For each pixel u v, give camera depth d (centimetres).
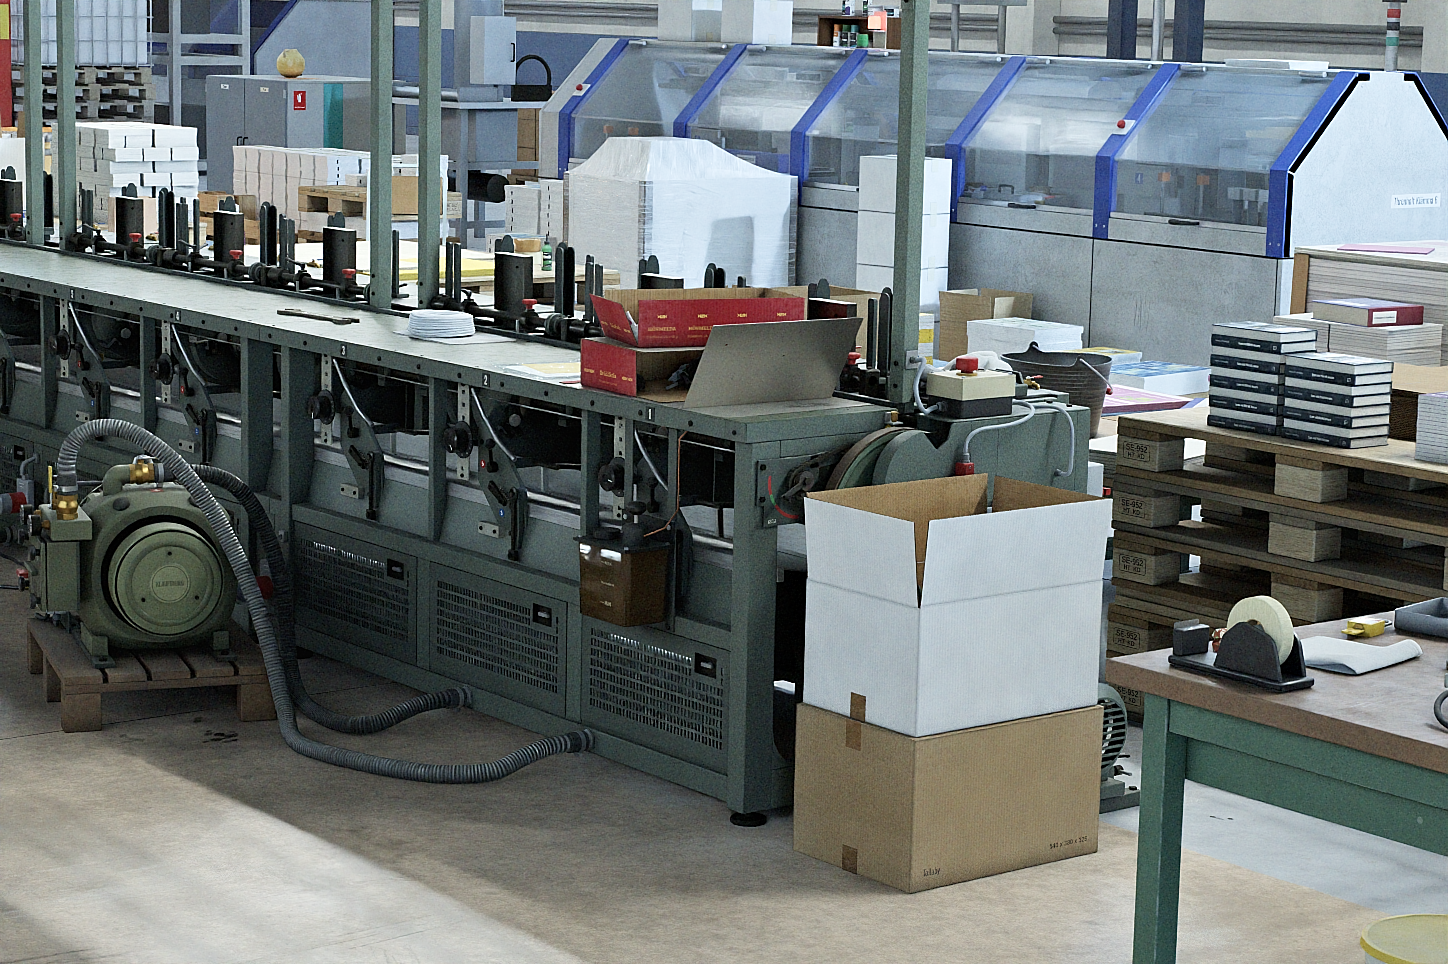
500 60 2046.4
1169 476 743.0
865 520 609.8
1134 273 1363.7
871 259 1441.4
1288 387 719.7
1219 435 728.8
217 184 2234.4
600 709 696.9
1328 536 710.7
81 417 906.9
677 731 674.0
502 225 2065.5
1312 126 1297.5
